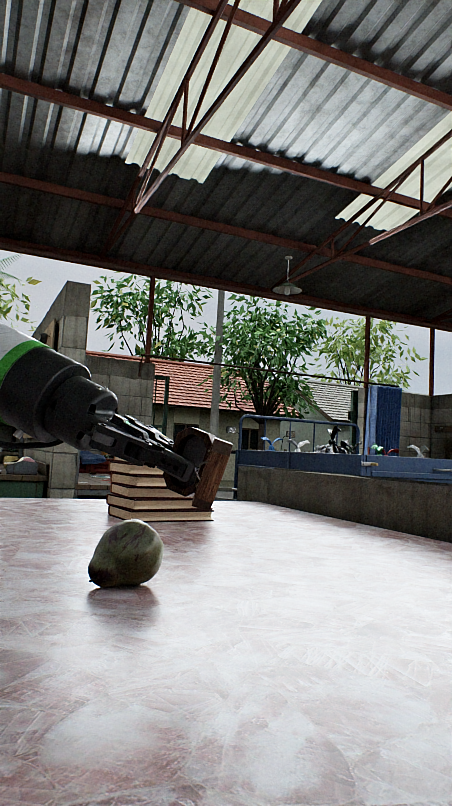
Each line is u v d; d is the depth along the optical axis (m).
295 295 7.773
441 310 8.487
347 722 0.331
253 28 3.780
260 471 1.958
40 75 4.213
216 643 0.455
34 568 0.691
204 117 3.650
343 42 4.018
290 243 6.454
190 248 6.604
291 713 0.339
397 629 0.520
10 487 3.356
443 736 0.320
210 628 0.493
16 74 4.184
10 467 3.372
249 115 4.639
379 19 3.849
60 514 1.235
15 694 0.344
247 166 5.277
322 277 7.421
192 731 0.310
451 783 0.273
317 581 0.704
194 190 5.558
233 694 0.361
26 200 5.632
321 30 3.926
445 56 4.158
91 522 1.133
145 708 0.335
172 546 0.902
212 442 0.596
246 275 7.308
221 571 0.732
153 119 4.638
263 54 4.081
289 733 0.314
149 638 0.459
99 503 1.517
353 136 4.907
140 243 6.461
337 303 8.058
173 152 5.032
